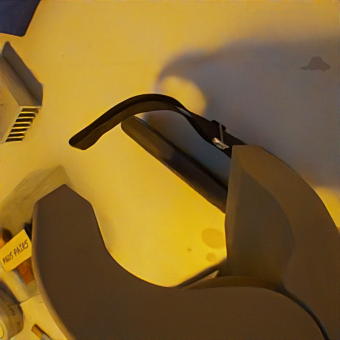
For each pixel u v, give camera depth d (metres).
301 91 0.200
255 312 0.070
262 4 0.201
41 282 0.080
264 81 0.209
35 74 0.291
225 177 0.230
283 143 0.210
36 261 0.087
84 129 0.173
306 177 0.207
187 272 0.253
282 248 0.097
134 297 0.075
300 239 0.086
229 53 0.216
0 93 0.275
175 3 0.226
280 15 0.198
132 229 0.268
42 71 0.287
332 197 0.201
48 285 0.079
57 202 0.114
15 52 0.301
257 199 0.115
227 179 0.229
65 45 0.272
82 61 0.267
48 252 0.090
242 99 0.217
